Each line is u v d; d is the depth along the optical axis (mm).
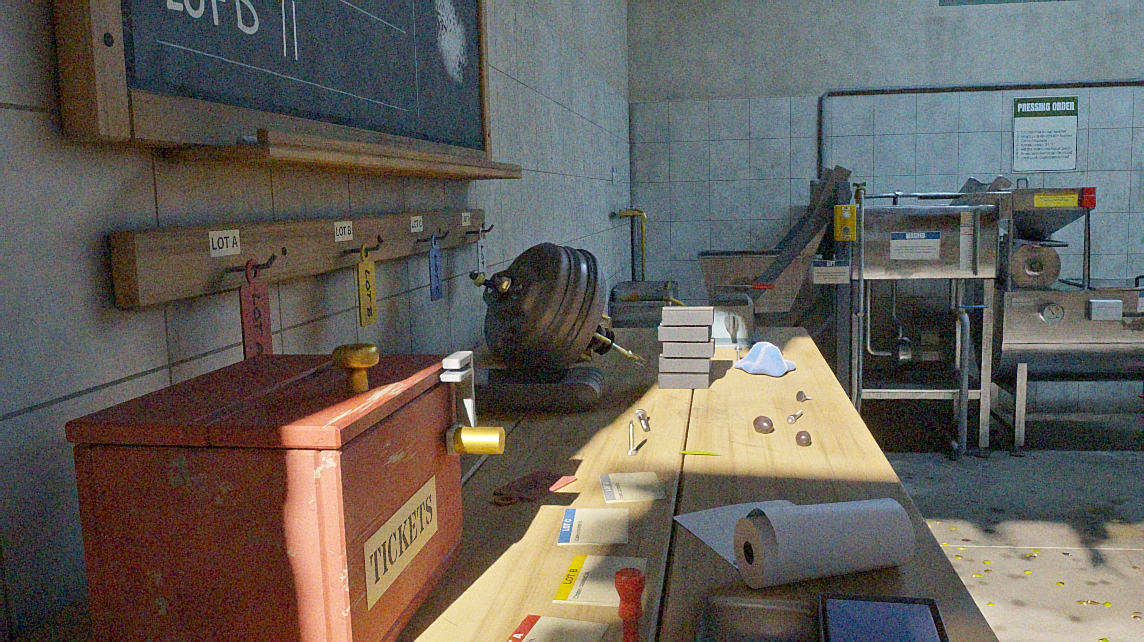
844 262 3747
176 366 767
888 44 4373
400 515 568
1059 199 3633
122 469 499
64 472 632
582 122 3053
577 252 1336
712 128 4551
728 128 4539
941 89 4358
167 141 705
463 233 1548
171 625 507
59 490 627
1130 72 4216
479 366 1496
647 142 4610
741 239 4599
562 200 2657
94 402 664
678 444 993
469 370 663
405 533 576
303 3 953
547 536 732
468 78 1583
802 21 4423
